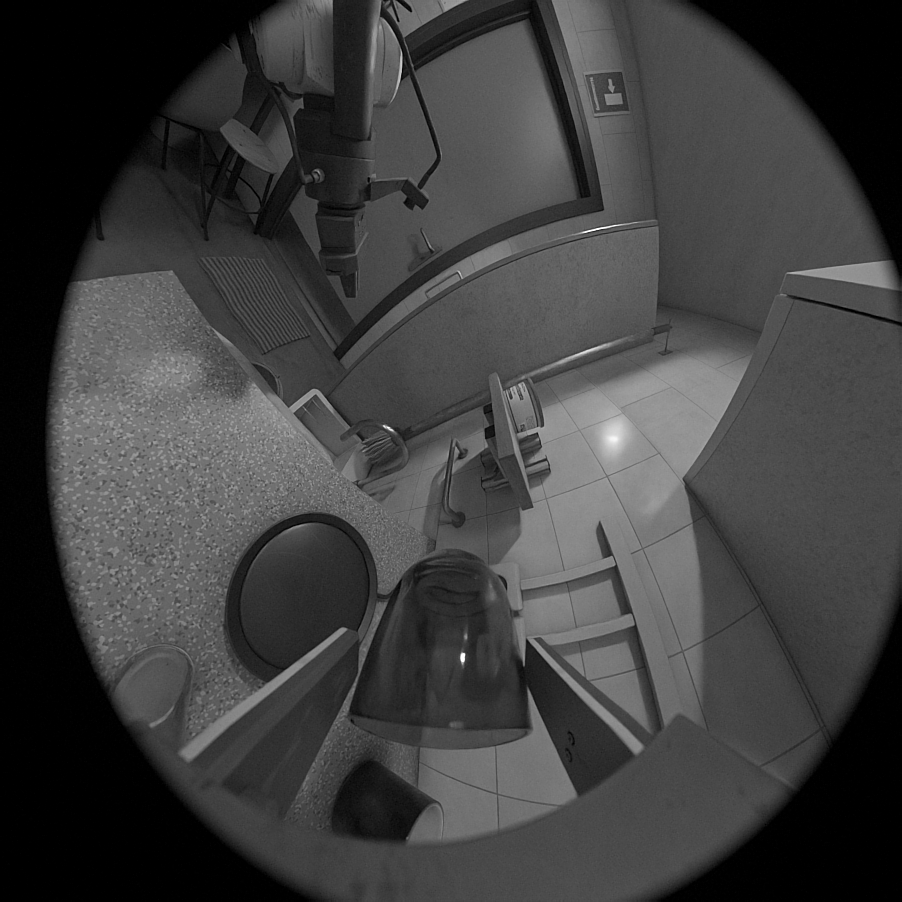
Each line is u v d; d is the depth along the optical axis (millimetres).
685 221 312
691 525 167
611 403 423
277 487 120
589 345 569
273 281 489
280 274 528
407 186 101
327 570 138
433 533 406
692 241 338
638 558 192
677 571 146
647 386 401
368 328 911
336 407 701
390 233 628
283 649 61
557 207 528
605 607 175
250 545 72
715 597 94
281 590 84
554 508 322
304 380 734
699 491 177
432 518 440
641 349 525
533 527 317
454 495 464
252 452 100
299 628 83
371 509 249
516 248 693
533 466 378
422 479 574
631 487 267
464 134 326
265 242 383
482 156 407
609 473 309
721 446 129
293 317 651
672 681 67
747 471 91
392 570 242
